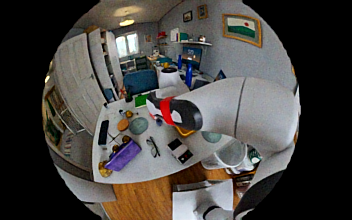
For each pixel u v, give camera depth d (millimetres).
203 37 753
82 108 826
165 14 1321
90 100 1014
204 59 1097
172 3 644
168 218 299
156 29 2276
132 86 828
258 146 54
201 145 412
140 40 2423
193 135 462
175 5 743
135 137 455
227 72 807
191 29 973
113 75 1720
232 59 652
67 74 358
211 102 107
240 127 75
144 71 752
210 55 946
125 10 562
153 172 314
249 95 63
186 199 283
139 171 311
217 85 109
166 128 503
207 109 112
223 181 359
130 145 306
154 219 265
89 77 891
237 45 485
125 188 604
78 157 665
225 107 92
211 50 881
